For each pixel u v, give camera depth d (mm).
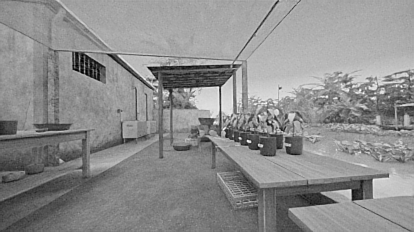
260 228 592
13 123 1018
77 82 2610
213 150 1974
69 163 2274
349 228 301
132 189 1383
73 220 954
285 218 956
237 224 905
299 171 636
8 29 1948
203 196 1244
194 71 2806
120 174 1779
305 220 326
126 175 1745
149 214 1009
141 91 6004
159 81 2533
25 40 1976
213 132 3045
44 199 1218
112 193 1309
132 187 1425
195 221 935
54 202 1170
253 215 989
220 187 1410
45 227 893
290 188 591
